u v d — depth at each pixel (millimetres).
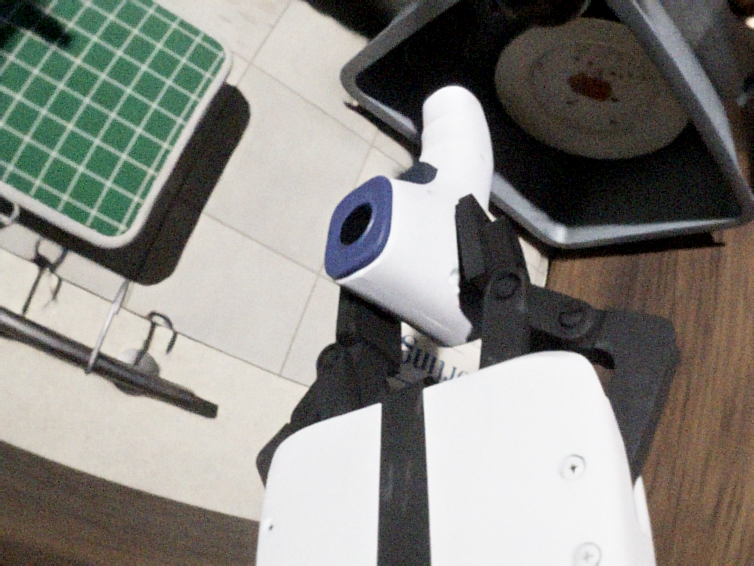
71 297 339
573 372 99
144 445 365
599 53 422
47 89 267
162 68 315
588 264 608
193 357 396
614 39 386
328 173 467
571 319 118
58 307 333
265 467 159
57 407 326
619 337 111
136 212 304
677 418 428
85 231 284
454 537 88
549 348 134
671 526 380
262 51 430
